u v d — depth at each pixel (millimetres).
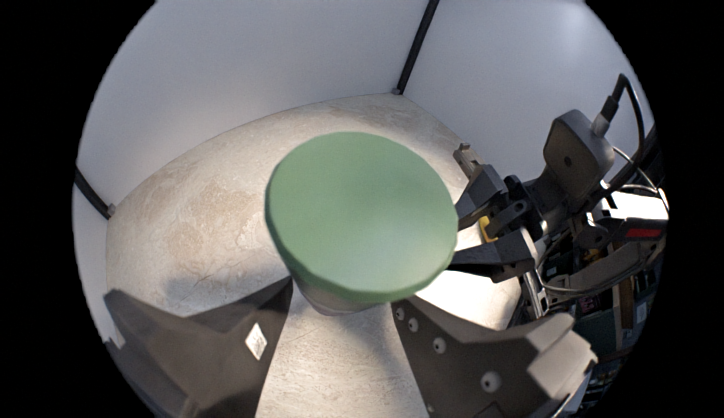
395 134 570
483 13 298
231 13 157
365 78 621
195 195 298
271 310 57
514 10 205
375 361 236
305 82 485
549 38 186
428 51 567
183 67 176
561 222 111
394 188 50
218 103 334
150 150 230
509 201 118
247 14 187
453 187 500
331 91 583
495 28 312
